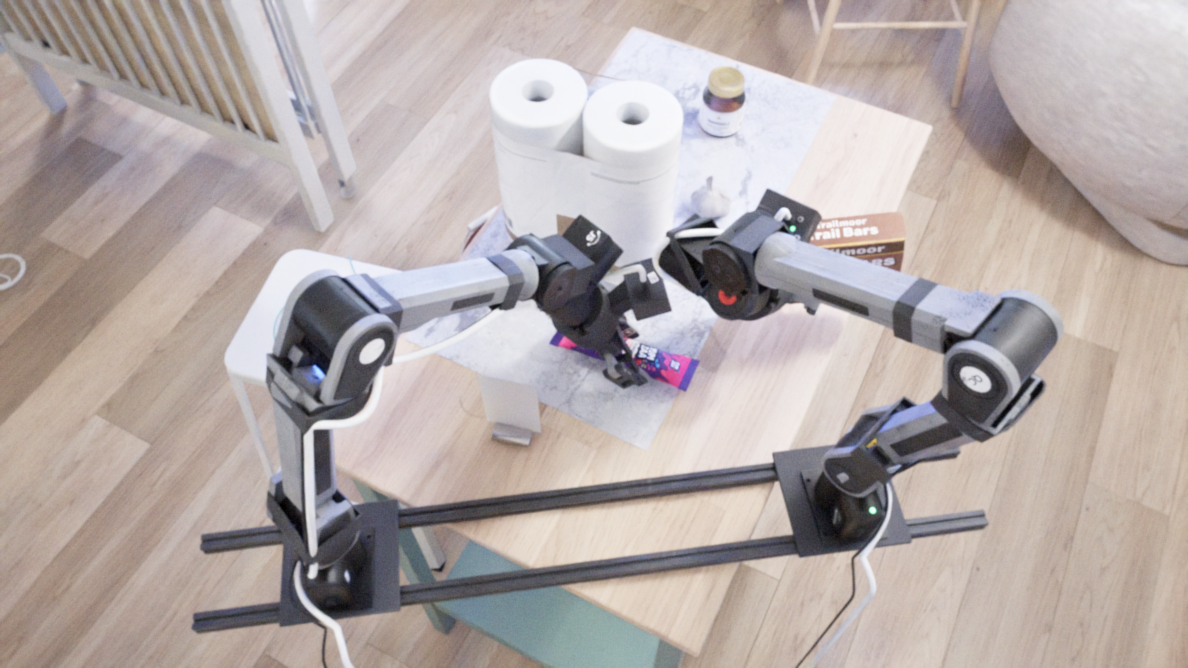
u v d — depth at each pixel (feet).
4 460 7.066
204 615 3.457
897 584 6.472
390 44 9.625
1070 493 6.829
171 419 7.246
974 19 8.320
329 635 6.321
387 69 9.417
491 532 3.693
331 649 6.270
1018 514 6.744
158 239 8.235
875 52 9.479
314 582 3.242
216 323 7.736
